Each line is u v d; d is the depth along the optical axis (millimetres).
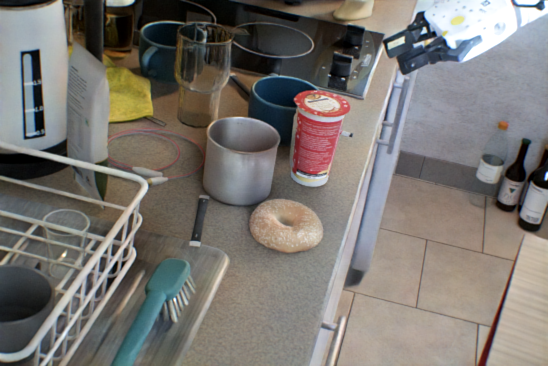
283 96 1264
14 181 948
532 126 2823
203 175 1100
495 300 2487
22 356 676
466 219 2828
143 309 849
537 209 2767
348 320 2329
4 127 1035
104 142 992
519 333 1120
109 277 903
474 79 2790
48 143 1072
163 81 1317
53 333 733
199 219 1035
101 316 887
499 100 2806
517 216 2886
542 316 1156
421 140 2939
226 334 884
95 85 950
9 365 775
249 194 1072
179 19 1544
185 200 1077
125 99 1244
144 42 1296
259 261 993
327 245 1037
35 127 1049
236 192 1067
